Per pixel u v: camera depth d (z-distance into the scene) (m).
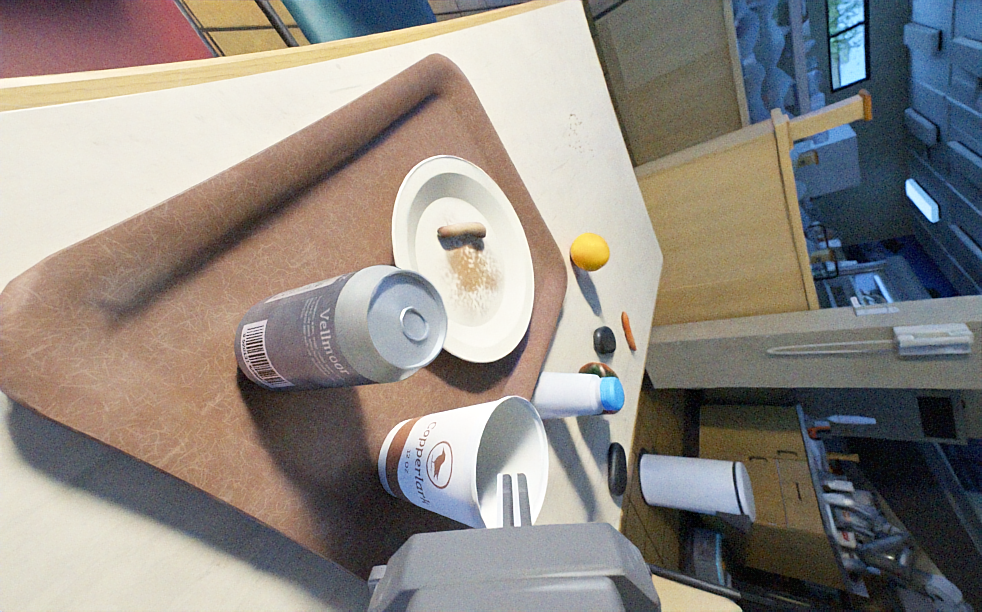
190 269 0.251
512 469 0.331
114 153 0.239
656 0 3.540
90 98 0.238
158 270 0.235
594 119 0.945
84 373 0.202
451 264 0.430
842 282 5.222
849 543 3.294
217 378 0.252
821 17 7.633
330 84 0.359
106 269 0.210
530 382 0.492
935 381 2.343
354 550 0.283
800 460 3.389
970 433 4.075
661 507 3.021
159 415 0.219
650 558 2.675
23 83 0.222
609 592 0.167
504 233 0.516
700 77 3.706
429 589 0.170
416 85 0.418
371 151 0.376
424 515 0.356
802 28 4.518
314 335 0.207
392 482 0.312
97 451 0.215
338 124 0.330
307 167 0.309
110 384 0.209
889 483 5.194
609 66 3.897
